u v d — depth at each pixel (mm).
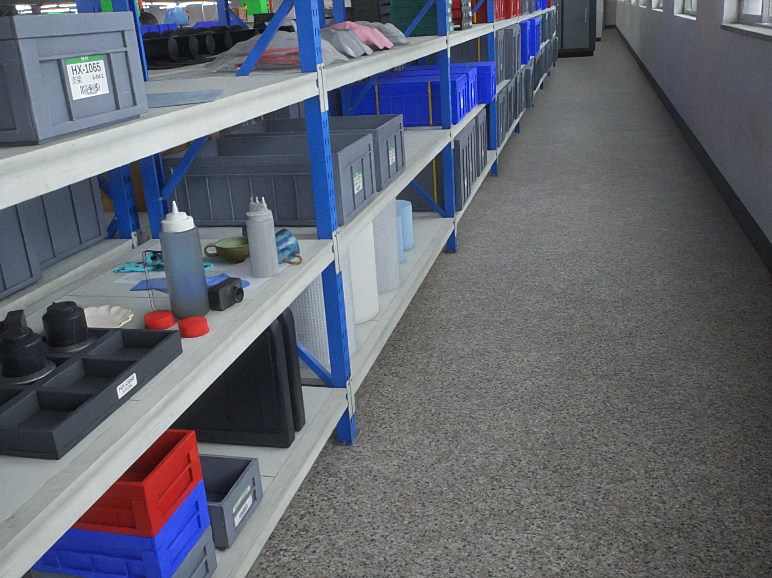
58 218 2287
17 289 2041
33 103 1090
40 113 1105
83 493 1200
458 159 4400
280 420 2134
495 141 6277
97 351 1531
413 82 4332
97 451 1247
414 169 3408
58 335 1528
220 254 2128
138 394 1432
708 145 5876
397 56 3073
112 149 1255
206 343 1637
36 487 1161
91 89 1226
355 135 2736
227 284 1824
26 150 1080
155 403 1392
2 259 1997
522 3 7903
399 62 3085
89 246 2439
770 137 3846
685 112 7363
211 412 2177
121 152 1277
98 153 1220
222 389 2141
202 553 1647
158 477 1458
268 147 2832
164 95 1757
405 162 3227
